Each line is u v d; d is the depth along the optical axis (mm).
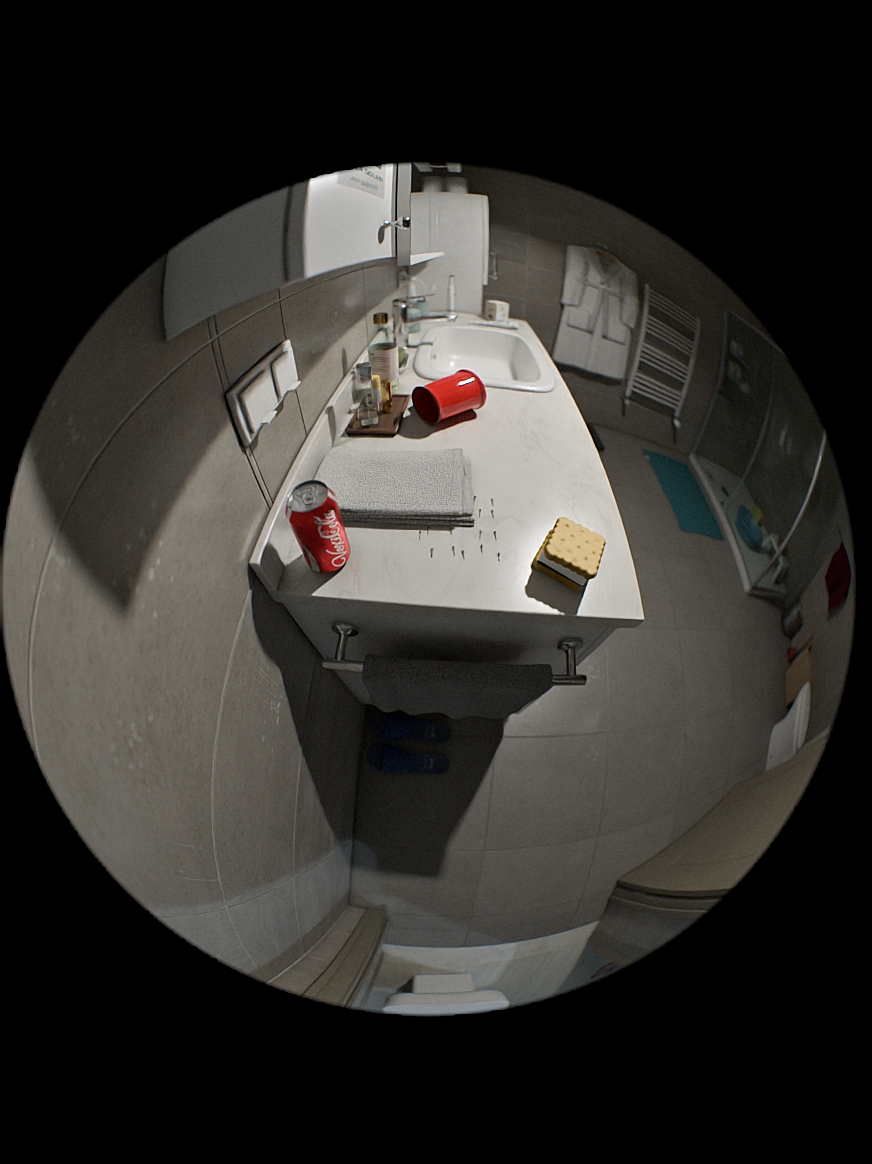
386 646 609
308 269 120
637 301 1007
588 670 1265
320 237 101
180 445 226
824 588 631
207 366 219
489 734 1161
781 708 965
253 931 176
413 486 516
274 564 438
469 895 824
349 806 940
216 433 280
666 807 914
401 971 500
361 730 1128
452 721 1187
